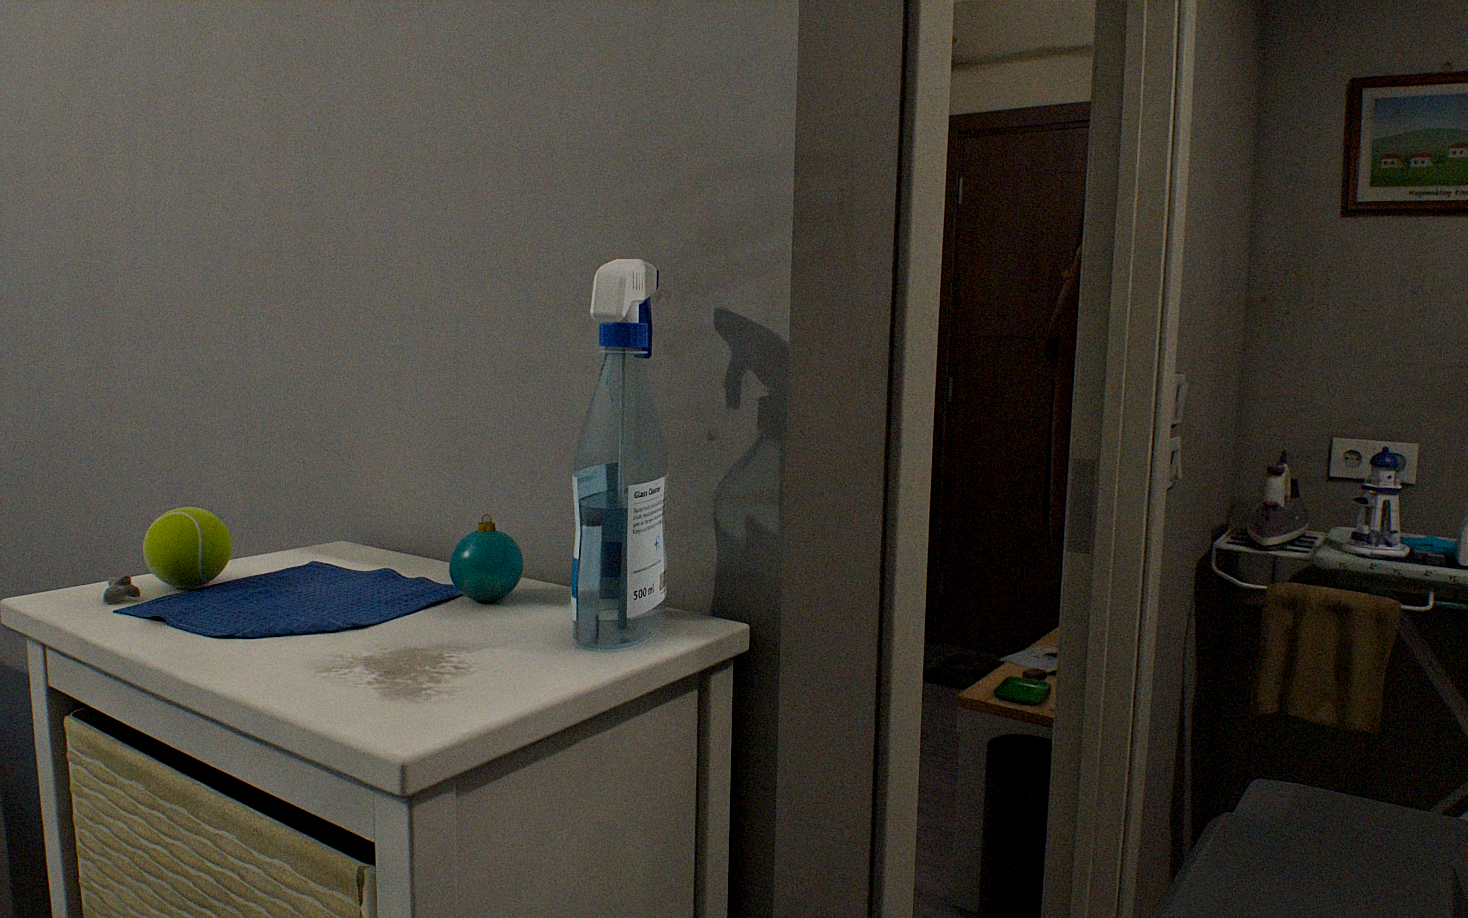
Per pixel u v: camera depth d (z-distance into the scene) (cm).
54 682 79.9
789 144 75.4
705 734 77.9
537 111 88.9
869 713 93.5
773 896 82.1
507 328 93.3
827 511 83.9
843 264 82.5
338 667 67.2
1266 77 227.1
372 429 105.3
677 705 75.5
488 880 61.6
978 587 424.9
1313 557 198.3
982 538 422.0
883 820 95.5
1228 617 242.0
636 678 68.1
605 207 85.6
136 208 127.9
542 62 88.1
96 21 130.8
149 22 123.2
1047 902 187.1
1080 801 181.0
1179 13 163.4
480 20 91.7
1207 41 182.3
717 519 82.0
